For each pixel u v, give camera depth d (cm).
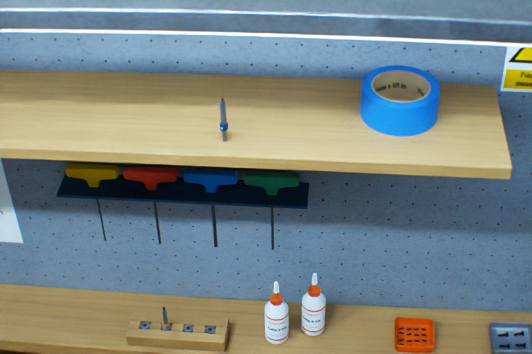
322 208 148.4
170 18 94.9
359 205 147.2
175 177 142.0
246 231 153.5
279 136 120.1
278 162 116.6
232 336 157.9
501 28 91.7
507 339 155.1
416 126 118.7
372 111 119.3
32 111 126.3
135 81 131.9
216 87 130.1
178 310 163.2
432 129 120.7
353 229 150.8
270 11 93.5
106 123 123.4
